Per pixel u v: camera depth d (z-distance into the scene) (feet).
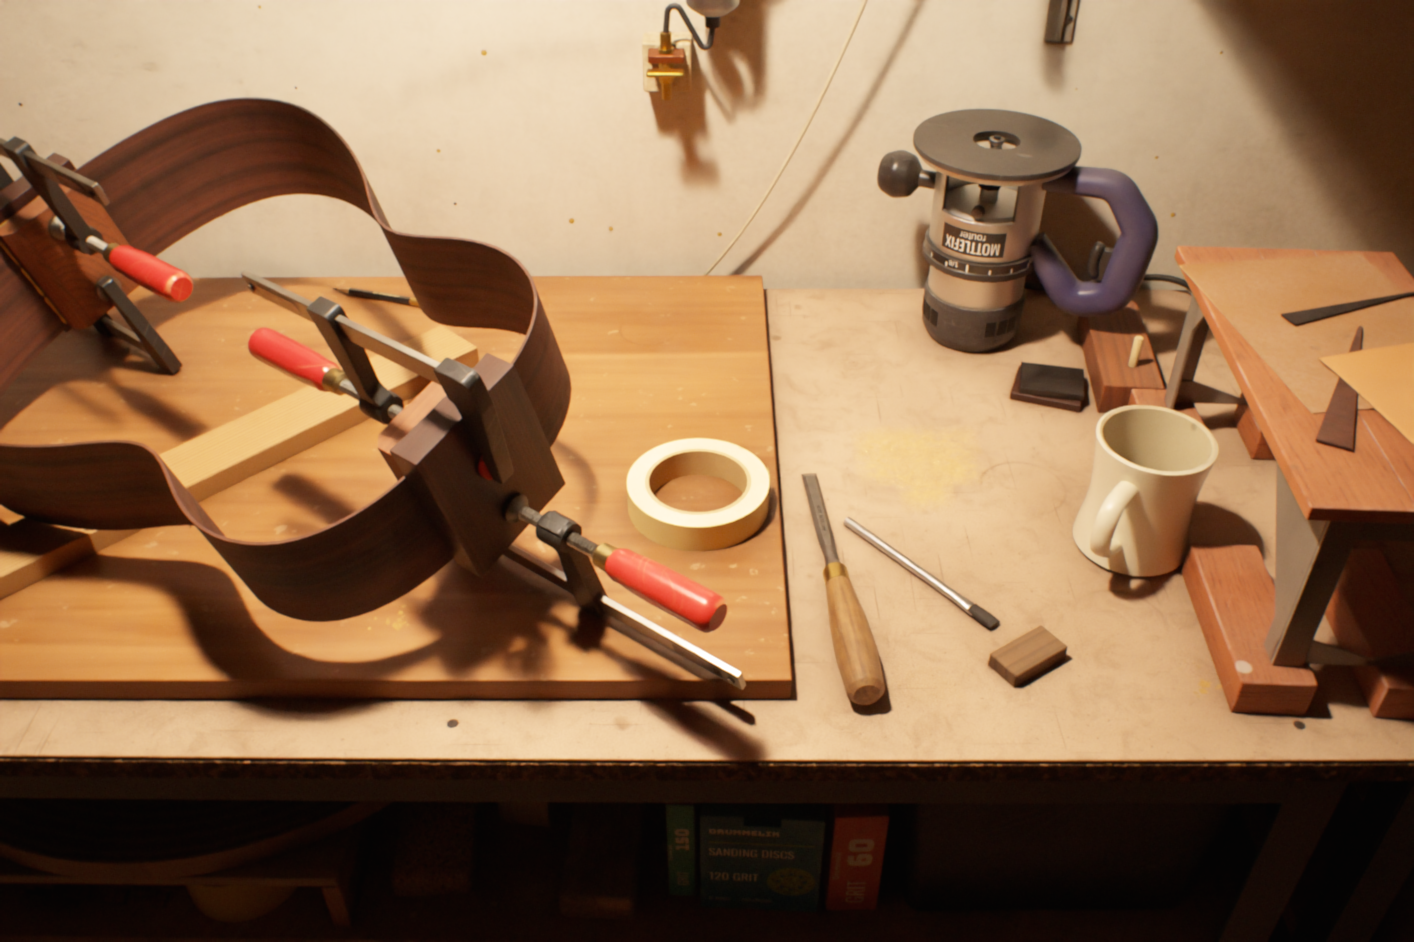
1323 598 2.536
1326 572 2.492
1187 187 3.981
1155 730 2.649
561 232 4.095
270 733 2.647
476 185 3.992
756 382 3.599
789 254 4.141
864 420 3.555
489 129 3.875
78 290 3.382
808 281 4.203
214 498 3.181
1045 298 4.104
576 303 3.959
